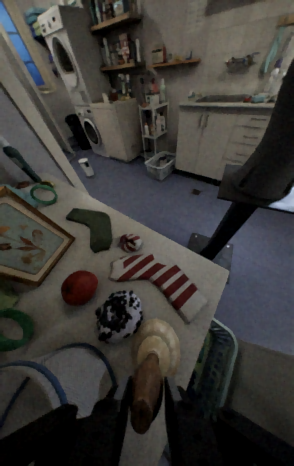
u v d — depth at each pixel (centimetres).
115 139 225.7
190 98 142.3
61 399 10.5
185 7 128.4
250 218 146.1
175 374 17.7
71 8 150.5
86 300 21.9
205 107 132.2
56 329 22.2
